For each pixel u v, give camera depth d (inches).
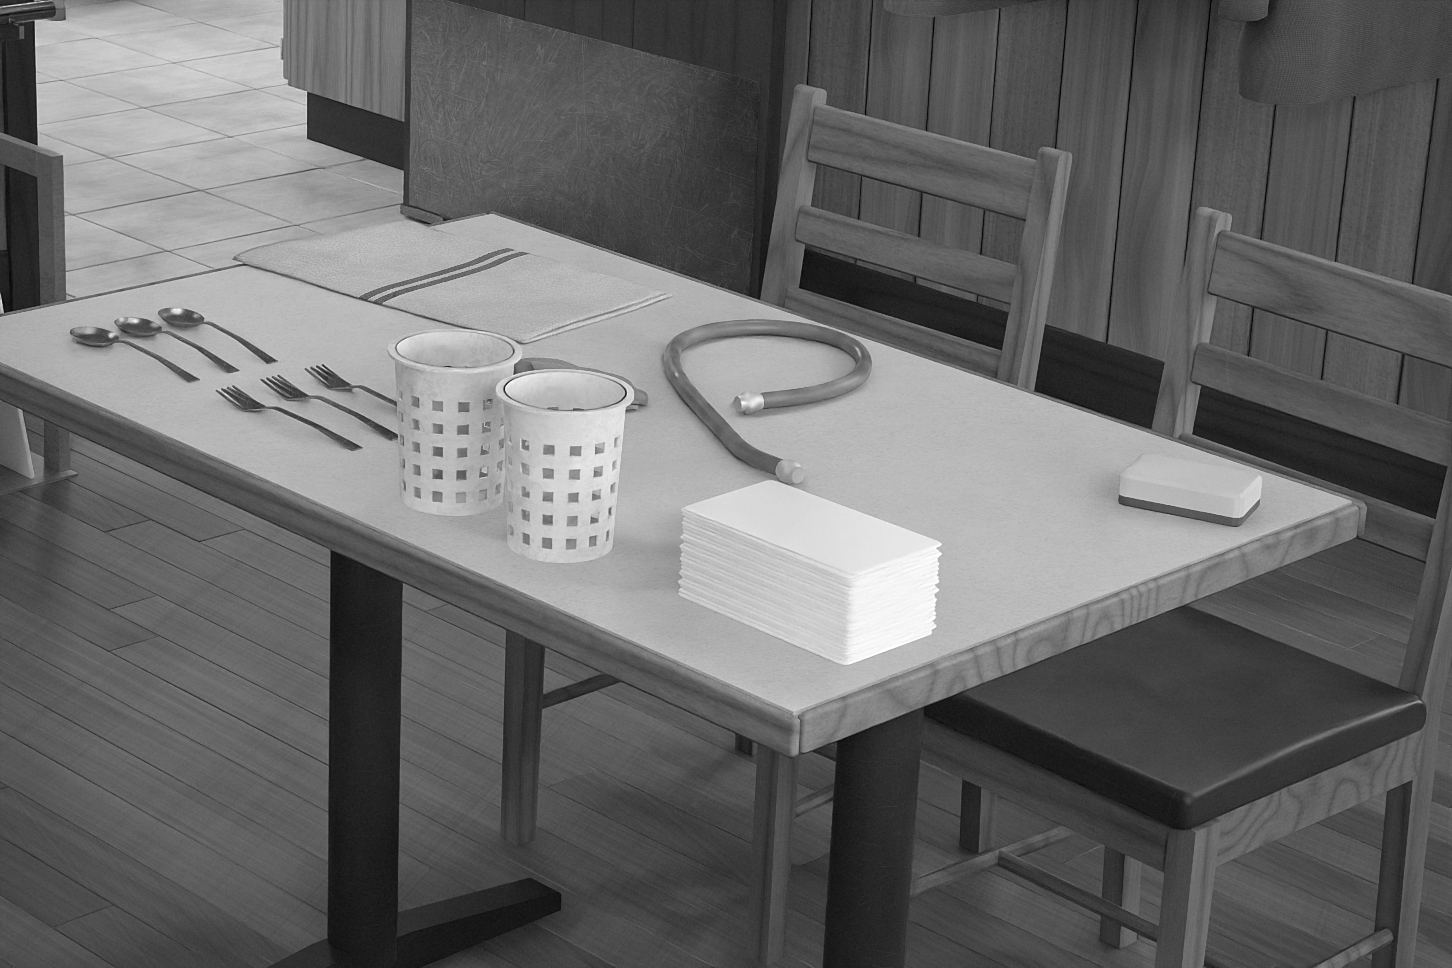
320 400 123.72
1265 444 211.54
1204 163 210.53
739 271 233.57
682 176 235.28
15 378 124.79
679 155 235.02
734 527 104.84
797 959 147.43
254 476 116.06
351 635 136.38
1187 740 127.00
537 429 107.86
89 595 182.61
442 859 154.80
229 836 155.95
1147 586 110.34
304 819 158.00
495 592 107.27
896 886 118.42
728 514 105.87
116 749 164.29
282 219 254.74
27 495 196.64
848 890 118.42
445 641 179.05
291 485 115.13
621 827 158.84
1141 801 124.40
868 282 233.01
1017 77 219.84
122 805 158.50
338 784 139.00
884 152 154.52
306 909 149.52
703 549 106.11
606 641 103.91
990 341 226.14
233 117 283.20
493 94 246.68
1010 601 108.30
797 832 159.27
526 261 140.94
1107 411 220.15
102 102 285.76
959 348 152.54
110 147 271.91
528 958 146.25
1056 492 118.25
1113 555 112.67
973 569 110.81
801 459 120.20
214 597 183.22
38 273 228.67
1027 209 149.38
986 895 154.11
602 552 110.24
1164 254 214.34
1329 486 136.47
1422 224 200.06
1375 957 138.58
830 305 157.41
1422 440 133.05
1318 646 184.38
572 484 108.49
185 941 146.18
